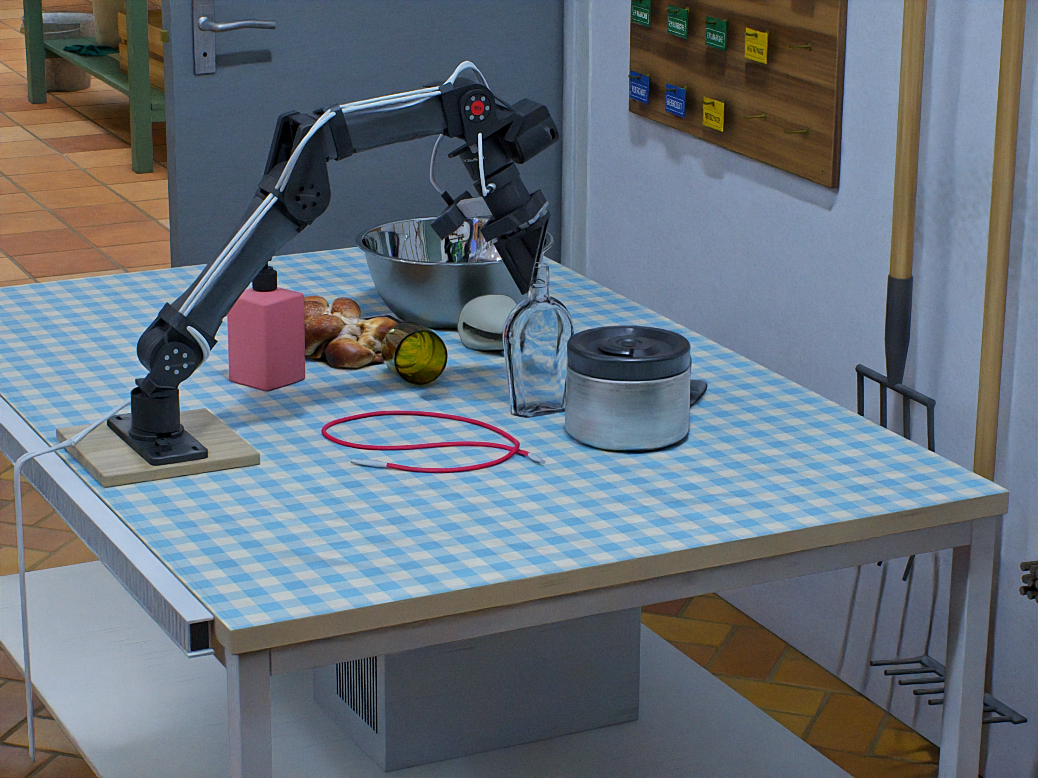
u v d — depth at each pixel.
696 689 3.674
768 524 2.966
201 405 3.386
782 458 3.193
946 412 3.886
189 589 2.766
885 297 4.000
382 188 4.780
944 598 3.956
